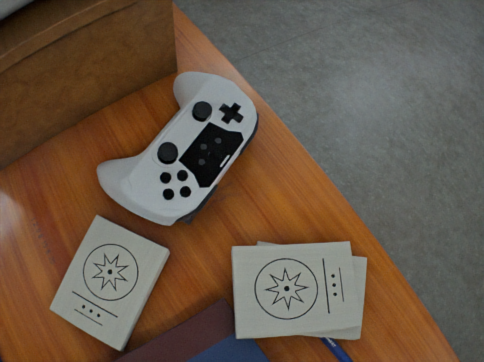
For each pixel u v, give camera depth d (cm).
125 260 32.5
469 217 123.1
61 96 35.3
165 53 40.0
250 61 145.4
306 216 37.2
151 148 33.5
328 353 31.7
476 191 128.1
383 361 31.4
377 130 135.6
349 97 141.2
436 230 120.2
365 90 143.6
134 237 33.5
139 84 41.6
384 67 150.5
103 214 35.9
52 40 27.9
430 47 161.0
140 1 31.7
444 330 105.1
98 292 31.1
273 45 150.2
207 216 36.6
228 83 37.5
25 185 36.5
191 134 34.6
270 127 41.3
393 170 128.9
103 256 32.5
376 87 144.9
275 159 39.6
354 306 30.3
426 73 152.2
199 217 36.5
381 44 157.0
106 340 29.3
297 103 137.9
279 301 30.2
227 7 159.7
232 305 33.2
